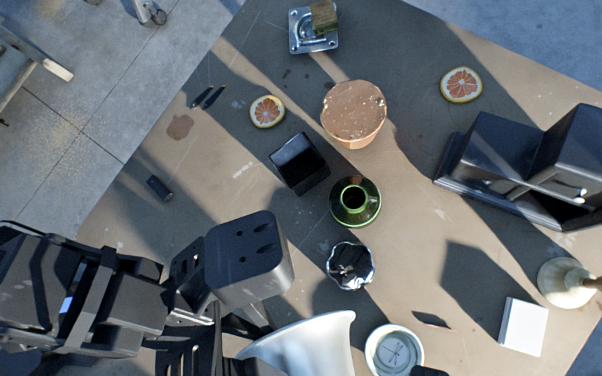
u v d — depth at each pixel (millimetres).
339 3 803
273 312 702
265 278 206
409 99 731
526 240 642
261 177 760
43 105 1932
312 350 332
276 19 826
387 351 642
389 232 689
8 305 187
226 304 219
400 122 726
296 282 705
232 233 228
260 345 335
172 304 228
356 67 766
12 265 192
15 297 190
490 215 661
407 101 731
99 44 1939
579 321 604
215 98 815
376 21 778
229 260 214
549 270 613
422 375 458
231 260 214
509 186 595
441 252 665
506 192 625
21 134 1923
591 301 606
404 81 741
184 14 1870
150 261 233
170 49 1845
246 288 209
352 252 665
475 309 637
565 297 591
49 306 200
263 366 278
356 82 649
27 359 721
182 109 828
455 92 712
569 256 625
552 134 521
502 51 714
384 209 699
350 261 662
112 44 1922
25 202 1835
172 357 262
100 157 1801
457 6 1598
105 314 205
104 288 204
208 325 246
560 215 621
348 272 659
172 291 234
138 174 817
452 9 1599
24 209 1828
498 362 615
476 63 719
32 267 199
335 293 687
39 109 1932
